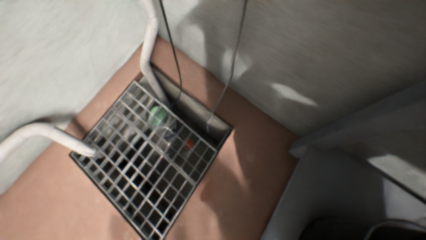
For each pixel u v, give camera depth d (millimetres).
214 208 651
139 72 847
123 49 827
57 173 713
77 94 747
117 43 783
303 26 379
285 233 465
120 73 847
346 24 325
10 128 608
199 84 811
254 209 644
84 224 652
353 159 515
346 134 407
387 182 494
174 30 774
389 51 314
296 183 501
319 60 413
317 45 390
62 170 716
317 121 579
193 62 849
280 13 392
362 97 411
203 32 640
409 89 290
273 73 551
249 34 498
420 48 287
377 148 496
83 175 706
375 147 498
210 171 692
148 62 719
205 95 793
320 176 504
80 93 757
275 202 649
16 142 598
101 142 842
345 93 432
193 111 961
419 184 496
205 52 736
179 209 657
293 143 687
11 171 687
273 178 674
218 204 654
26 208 678
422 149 413
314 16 351
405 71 322
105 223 650
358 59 356
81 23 619
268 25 435
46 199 685
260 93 684
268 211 641
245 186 670
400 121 301
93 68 747
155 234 681
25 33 515
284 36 428
